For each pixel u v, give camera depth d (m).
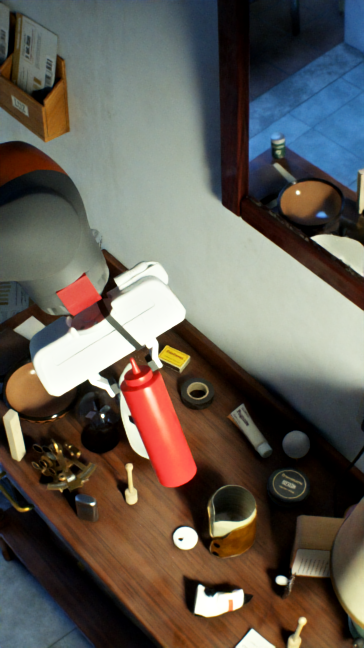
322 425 1.571
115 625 1.975
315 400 1.549
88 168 1.791
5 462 1.568
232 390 1.689
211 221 1.531
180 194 1.566
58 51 1.651
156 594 1.402
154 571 1.430
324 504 1.521
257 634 1.349
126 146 1.630
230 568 1.436
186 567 1.436
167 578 1.422
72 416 1.641
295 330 1.493
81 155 1.787
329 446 1.550
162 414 1.139
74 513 1.501
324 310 1.400
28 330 1.779
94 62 1.570
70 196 0.973
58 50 1.650
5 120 1.995
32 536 2.128
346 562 1.158
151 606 1.387
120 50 1.485
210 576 1.425
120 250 1.859
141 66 1.461
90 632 1.961
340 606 1.389
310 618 1.375
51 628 2.165
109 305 1.089
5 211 0.921
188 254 1.648
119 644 1.943
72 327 1.075
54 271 0.967
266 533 1.482
